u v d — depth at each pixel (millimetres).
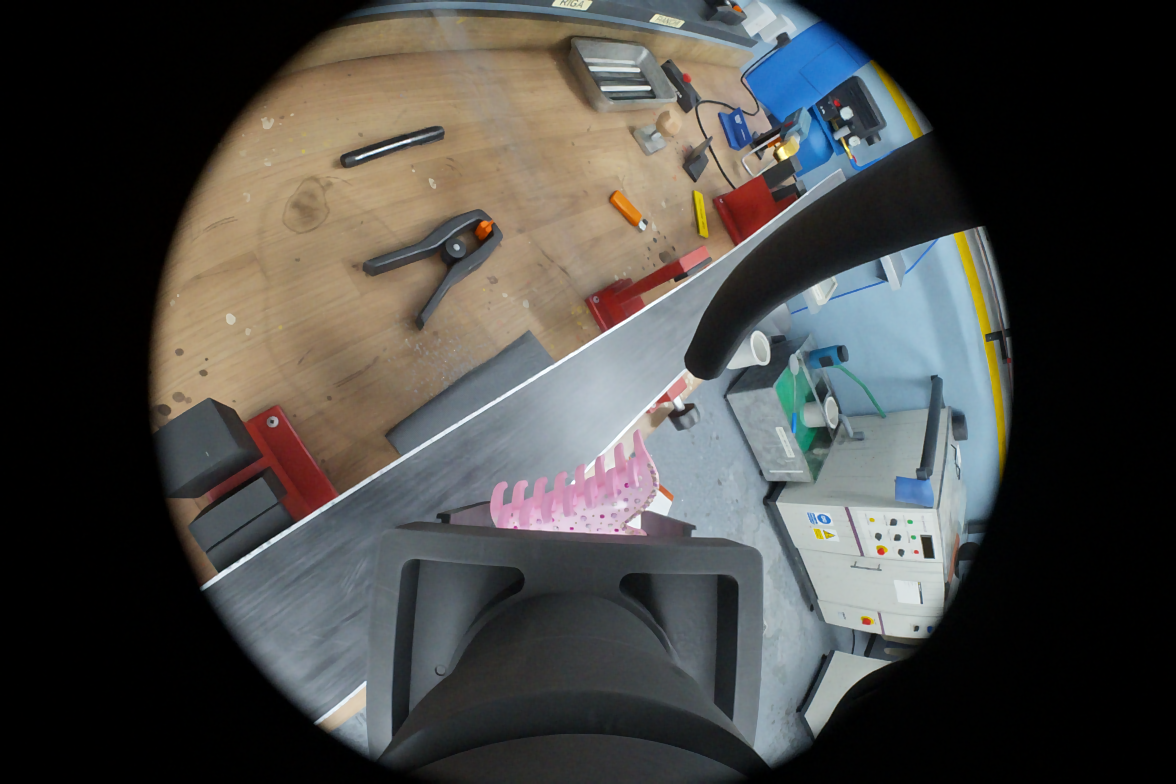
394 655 84
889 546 1701
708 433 2033
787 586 2260
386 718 79
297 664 165
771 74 1144
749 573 93
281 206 337
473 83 489
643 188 653
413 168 422
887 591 1823
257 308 315
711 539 107
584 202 567
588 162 587
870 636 2988
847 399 2408
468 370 423
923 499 1465
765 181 707
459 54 483
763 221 750
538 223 511
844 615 2139
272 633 163
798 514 2036
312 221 353
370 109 401
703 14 518
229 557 166
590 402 303
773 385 1879
